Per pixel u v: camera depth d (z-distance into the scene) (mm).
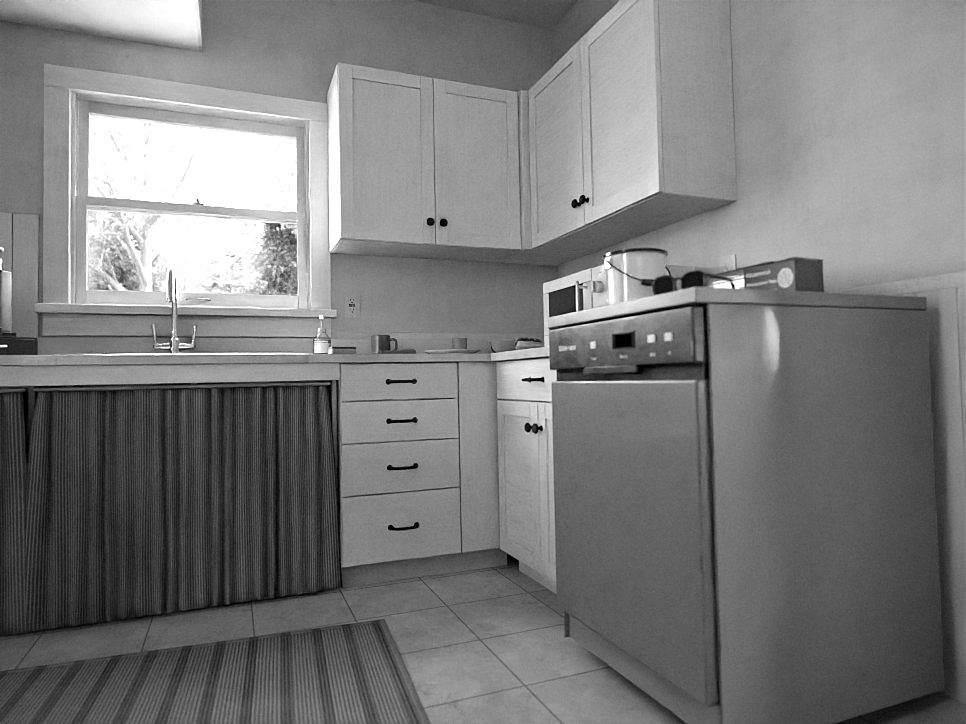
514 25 3204
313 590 2252
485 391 2514
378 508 2330
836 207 1748
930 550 1423
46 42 2441
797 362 1296
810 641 1278
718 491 1206
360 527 2303
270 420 2222
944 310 1480
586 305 2172
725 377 1224
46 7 2314
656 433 1323
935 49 1501
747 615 1220
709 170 2050
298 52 2796
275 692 1544
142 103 2590
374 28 2930
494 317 3095
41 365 1957
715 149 2063
